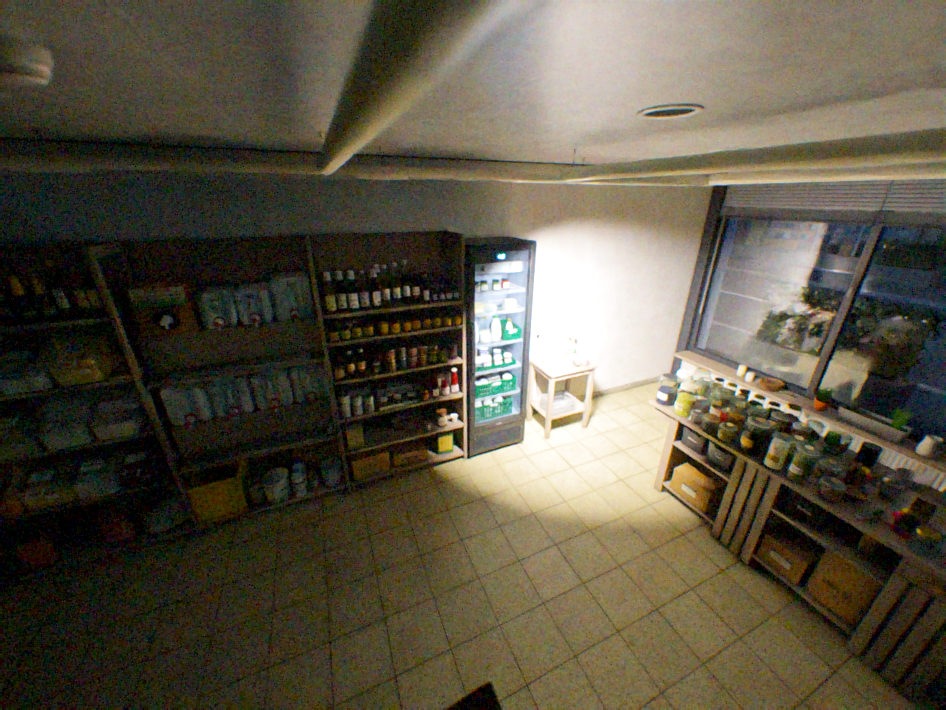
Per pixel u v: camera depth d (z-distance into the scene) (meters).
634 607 2.168
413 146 2.127
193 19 0.604
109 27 0.634
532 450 3.507
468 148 2.204
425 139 1.864
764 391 3.687
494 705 1.040
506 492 3.007
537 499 2.939
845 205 3.083
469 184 2.925
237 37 0.672
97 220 2.125
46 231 2.057
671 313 4.483
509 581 2.311
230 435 2.572
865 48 0.709
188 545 2.540
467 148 2.204
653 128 1.540
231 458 2.509
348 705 1.745
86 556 2.368
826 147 1.129
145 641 1.992
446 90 1.002
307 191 2.495
